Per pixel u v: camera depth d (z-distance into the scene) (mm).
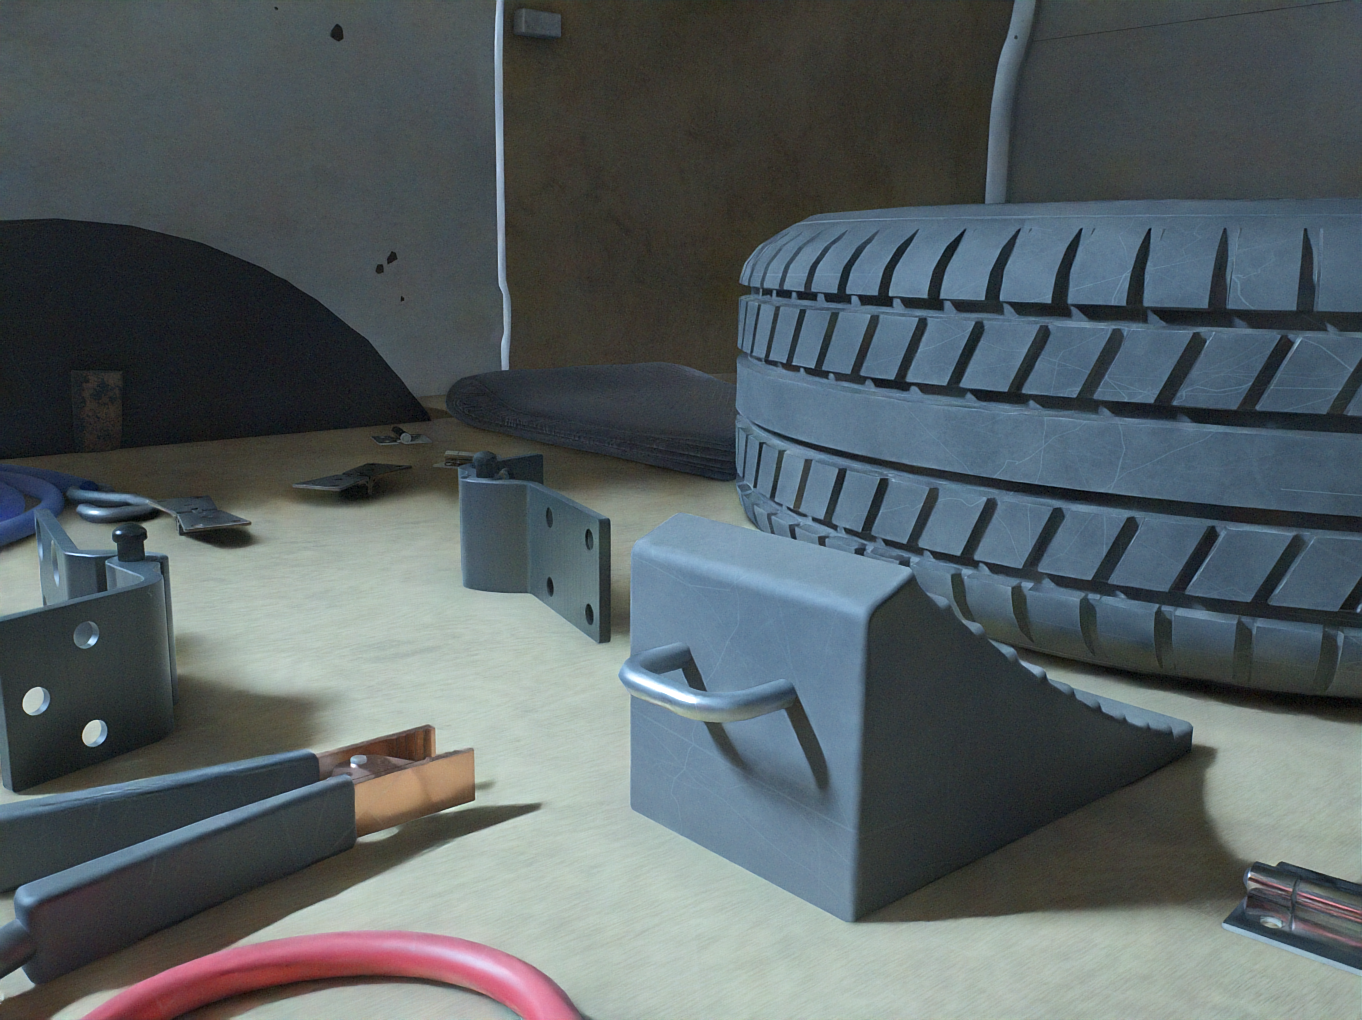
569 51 1698
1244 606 495
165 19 1368
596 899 362
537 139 1690
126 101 1357
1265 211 493
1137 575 506
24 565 729
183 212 1414
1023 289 518
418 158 1592
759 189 1969
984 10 2206
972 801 378
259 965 312
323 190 1517
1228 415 485
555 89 1695
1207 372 480
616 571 730
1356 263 459
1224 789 441
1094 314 506
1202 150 2050
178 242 1149
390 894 364
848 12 2000
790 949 337
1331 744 483
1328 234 471
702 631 382
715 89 1876
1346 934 344
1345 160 1890
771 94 1951
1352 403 462
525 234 1701
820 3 1955
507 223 1680
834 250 616
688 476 1038
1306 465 470
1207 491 487
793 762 359
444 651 582
